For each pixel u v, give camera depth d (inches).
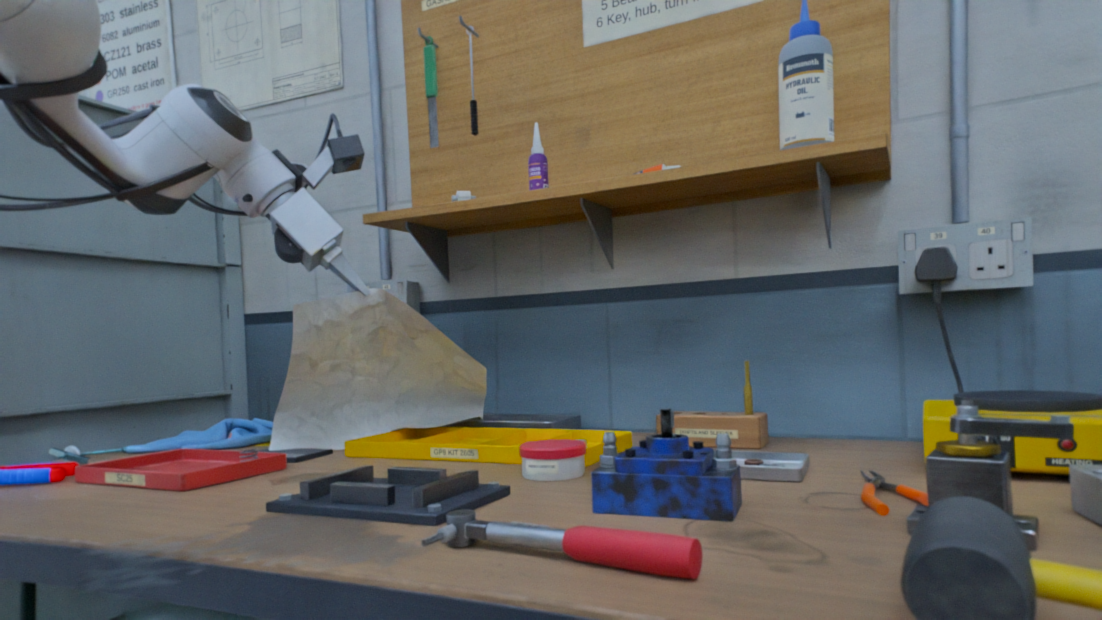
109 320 54.64
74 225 52.80
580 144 48.36
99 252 53.55
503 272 52.41
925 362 40.27
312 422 46.61
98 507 31.51
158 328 57.94
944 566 14.45
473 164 52.26
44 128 31.22
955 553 14.34
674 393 46.71
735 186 42.31
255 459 37.28
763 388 44.17
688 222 46.04
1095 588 14.60
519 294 51.84
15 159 49.93
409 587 19.53
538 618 17.65
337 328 42.42
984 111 38.85
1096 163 36.89
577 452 32.57
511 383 52.33
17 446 49.31
